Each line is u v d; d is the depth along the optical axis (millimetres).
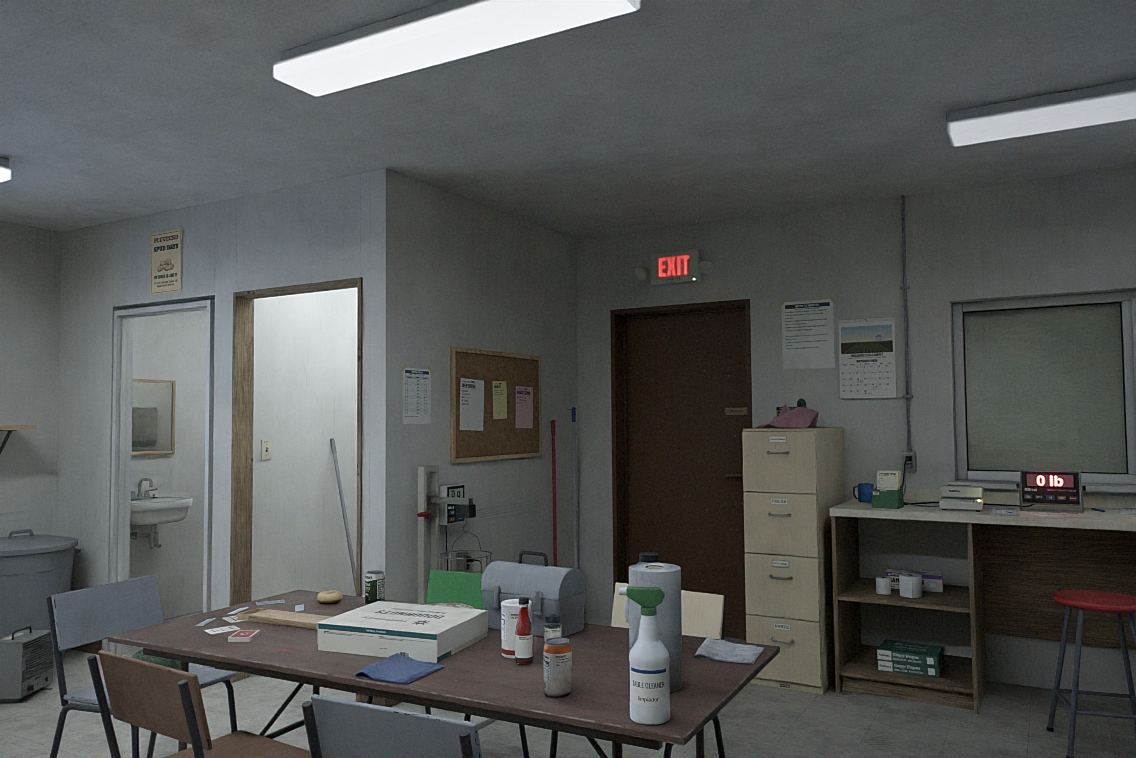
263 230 4511
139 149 3811
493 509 4803
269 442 4832
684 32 2695
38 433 5275
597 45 2782
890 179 4384
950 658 4463
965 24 2667
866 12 2578
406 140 3705
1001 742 3598
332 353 5285
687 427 5475
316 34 2691
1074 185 4325
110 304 5152
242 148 3802
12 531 4846
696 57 2881
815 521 4246
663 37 2729
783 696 4193
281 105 3289
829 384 4886
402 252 4189
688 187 4493
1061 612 4261
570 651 1960
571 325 5655
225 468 4592
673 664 1977
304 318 5095
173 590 6040
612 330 5592
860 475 4784
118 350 5106
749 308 5137
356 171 4159
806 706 4047
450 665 2205
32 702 4232
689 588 5430
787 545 4311
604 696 1948
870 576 4740
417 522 4227
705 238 5293
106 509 5098
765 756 3456
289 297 4999
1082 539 4227
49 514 5318
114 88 3119
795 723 3824
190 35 2696
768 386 5062
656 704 1766
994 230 4495
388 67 2686
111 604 3100
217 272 4681
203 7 2515
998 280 4477
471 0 2429
